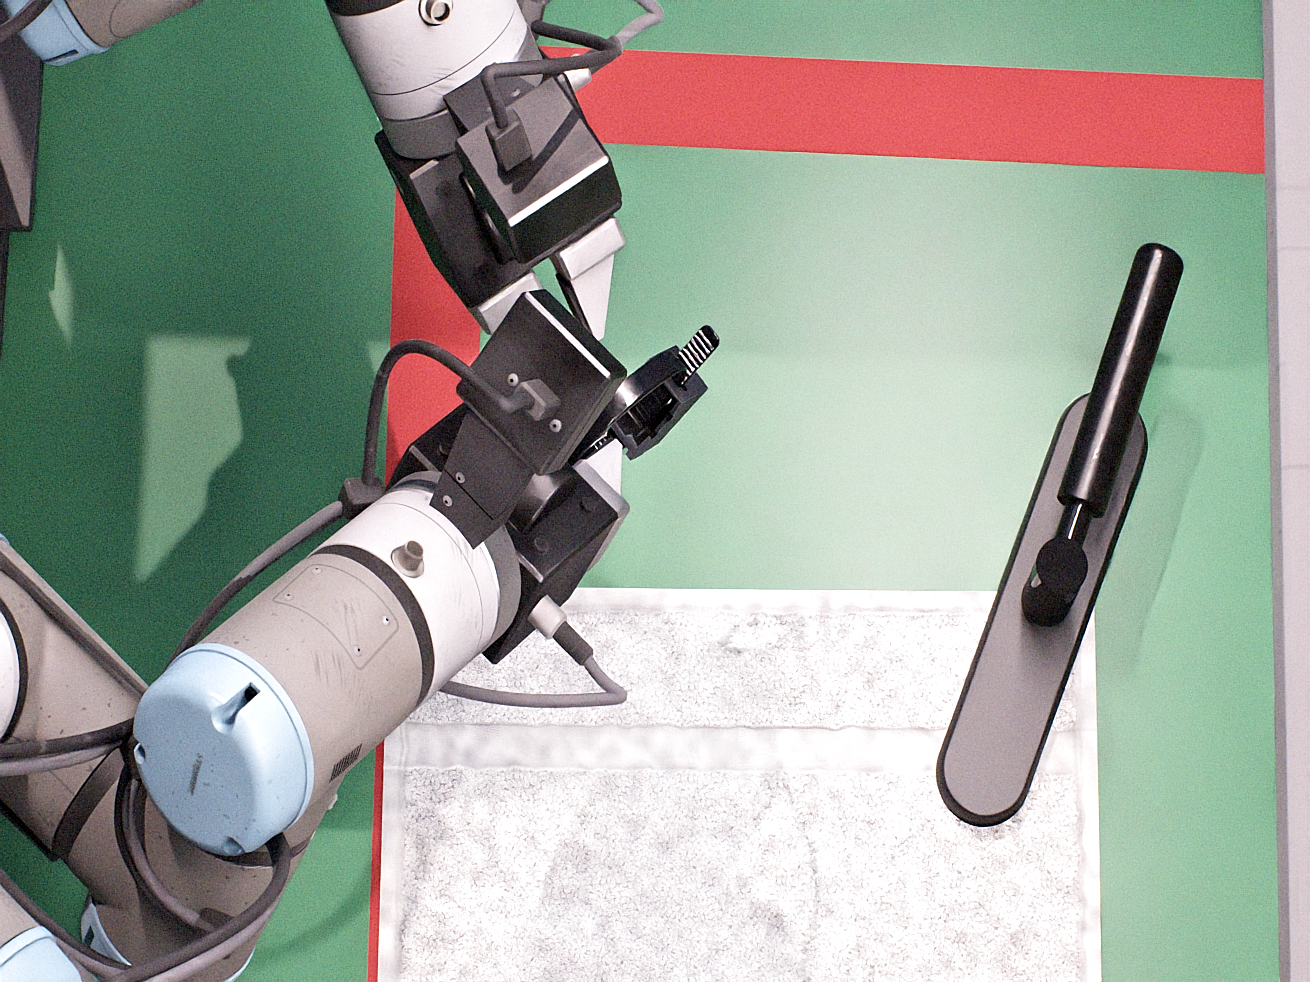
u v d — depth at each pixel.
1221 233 1.486
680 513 1.458
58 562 1.453
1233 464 1.463
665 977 1.409
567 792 1.426
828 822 1.424
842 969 1.410
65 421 1.467
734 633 1.442
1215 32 1.507
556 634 1.235
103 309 1.478
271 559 1.222
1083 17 1.508
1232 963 1.415
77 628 1.204
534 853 1.421
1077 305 1.479
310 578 1.162
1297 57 0.746
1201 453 1.464
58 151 1.494
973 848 1.421
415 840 1.422
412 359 1.473
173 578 1.451
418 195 1.222
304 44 1.505
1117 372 1.392
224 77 1.502
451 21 1.194
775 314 1.478
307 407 1.468
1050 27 1.507
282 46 1.505
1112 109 1.498
